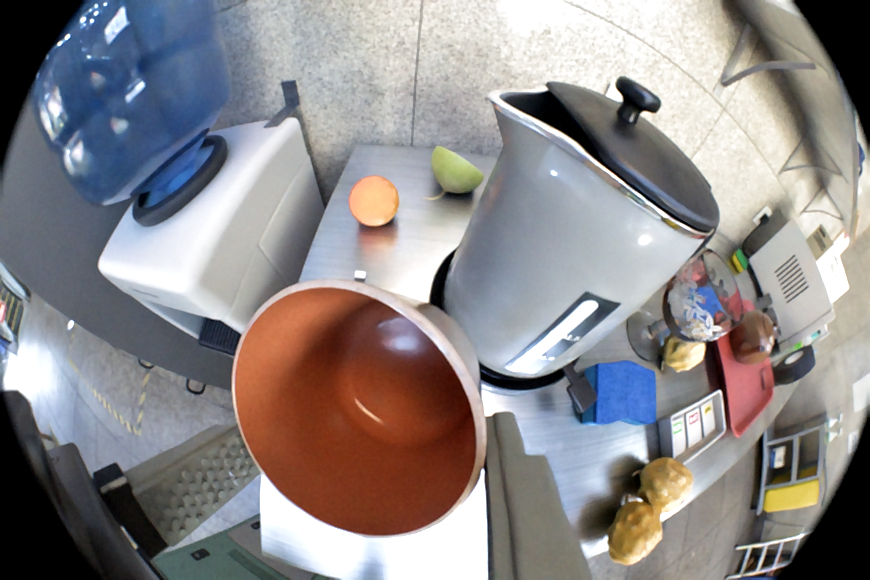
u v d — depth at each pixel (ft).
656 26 0.518
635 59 0.736
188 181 0.670
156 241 0.596
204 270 0.635
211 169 0.743
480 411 0.171
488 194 0.444
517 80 1.022
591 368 0.776
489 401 0.747
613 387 0.704
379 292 0.192
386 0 0.680
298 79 0.994
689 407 0.665
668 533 1.945
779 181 0.787
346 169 1.223
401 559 0.457
